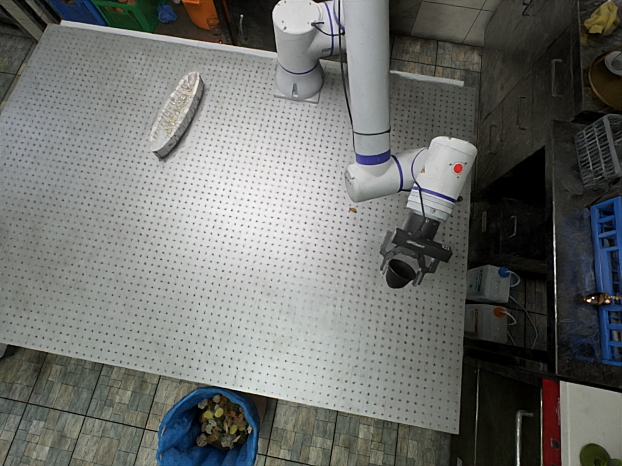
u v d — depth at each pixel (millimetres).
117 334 993
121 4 1775
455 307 1020
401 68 2194
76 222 1092
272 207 1110
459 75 2180
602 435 833
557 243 974
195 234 1082
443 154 631
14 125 1194
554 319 918
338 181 1138
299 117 1210
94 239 1076
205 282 1047
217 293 1029
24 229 1084
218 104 1224
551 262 971
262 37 1769
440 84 1254
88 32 1316
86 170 1145
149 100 1227
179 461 1151
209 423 1386
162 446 1117
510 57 1661
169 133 1128
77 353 984
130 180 1136
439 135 1191
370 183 732
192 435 1302
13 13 1921
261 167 1152
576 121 1121
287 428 1592
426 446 1573
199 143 1177
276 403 1624
